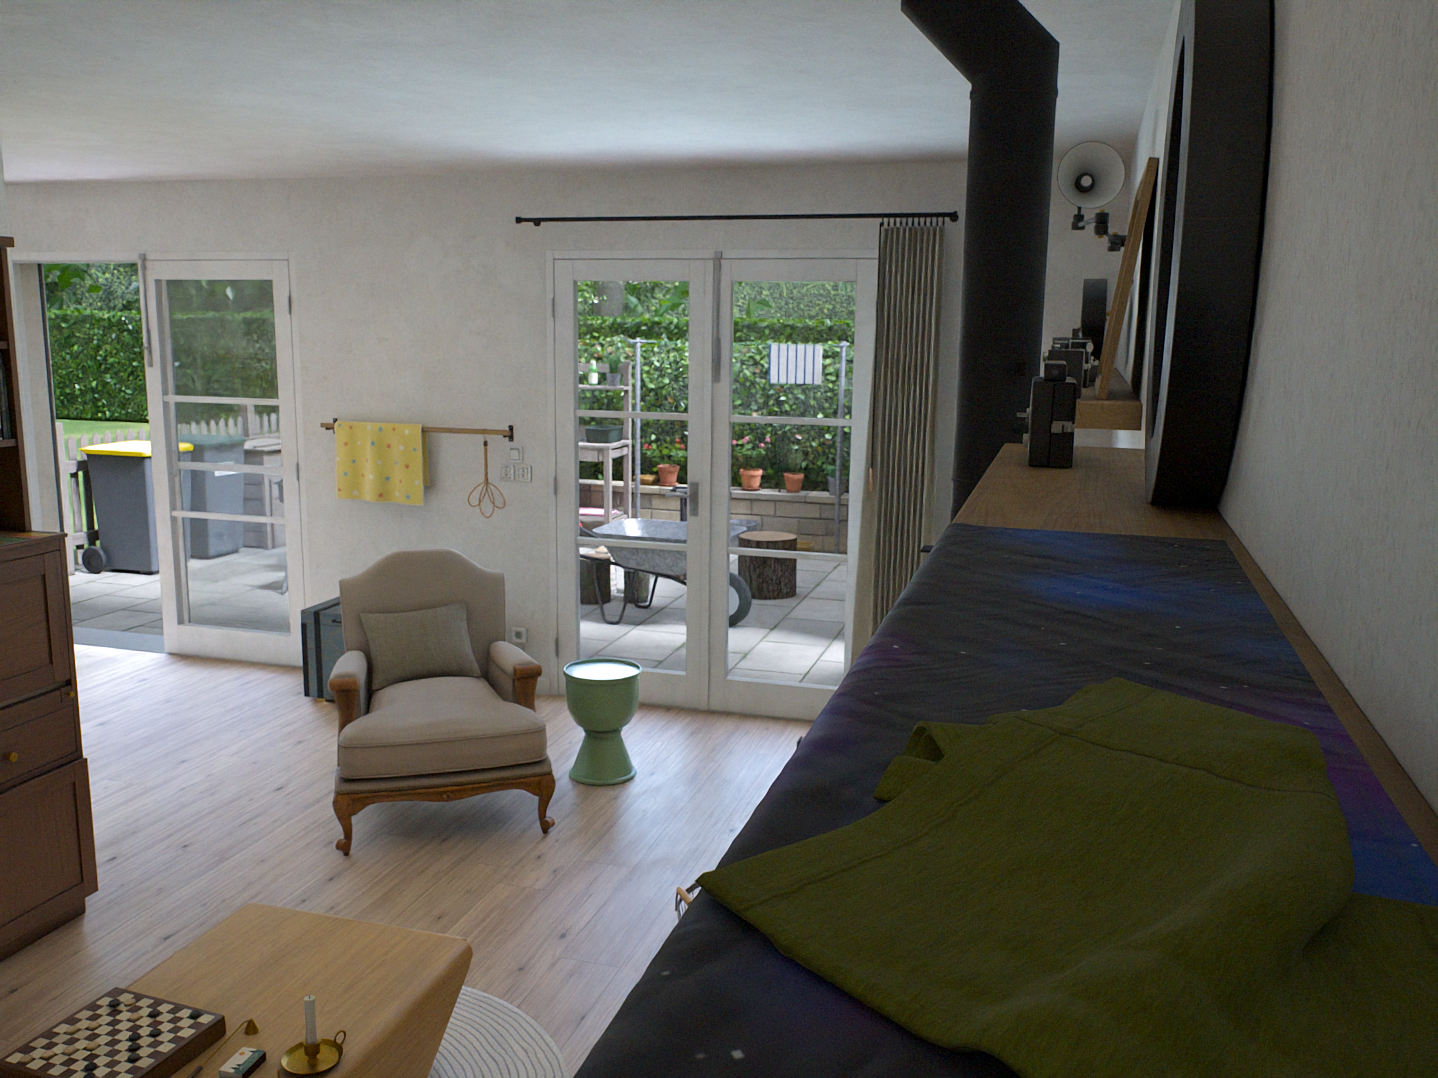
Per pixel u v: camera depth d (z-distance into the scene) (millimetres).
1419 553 500
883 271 5194
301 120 4235
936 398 5214
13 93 3778
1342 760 505
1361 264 641
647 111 3965
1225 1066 285
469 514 6053
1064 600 790
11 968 3496
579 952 3622
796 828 426
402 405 6058
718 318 5514
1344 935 349
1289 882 331
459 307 5880
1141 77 3322
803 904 364
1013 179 2149
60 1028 2496
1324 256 744
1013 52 2114
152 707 5821
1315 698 589
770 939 346
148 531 8653
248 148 4970
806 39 2921
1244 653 668
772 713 5769
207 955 2874
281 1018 2622
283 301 6152
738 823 4564
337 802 4181
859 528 5499
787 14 2685
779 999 322
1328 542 677
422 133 4503
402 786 4228
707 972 333
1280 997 311
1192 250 1024
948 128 4237
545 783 4386
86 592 8189
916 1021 306
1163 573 880
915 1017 307
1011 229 2164
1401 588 523
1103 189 3343
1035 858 390
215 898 3929
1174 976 298
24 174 6017
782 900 366
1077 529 1069
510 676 4605
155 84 3600
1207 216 1016
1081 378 2928
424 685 4650
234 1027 2587
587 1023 3258
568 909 3885
